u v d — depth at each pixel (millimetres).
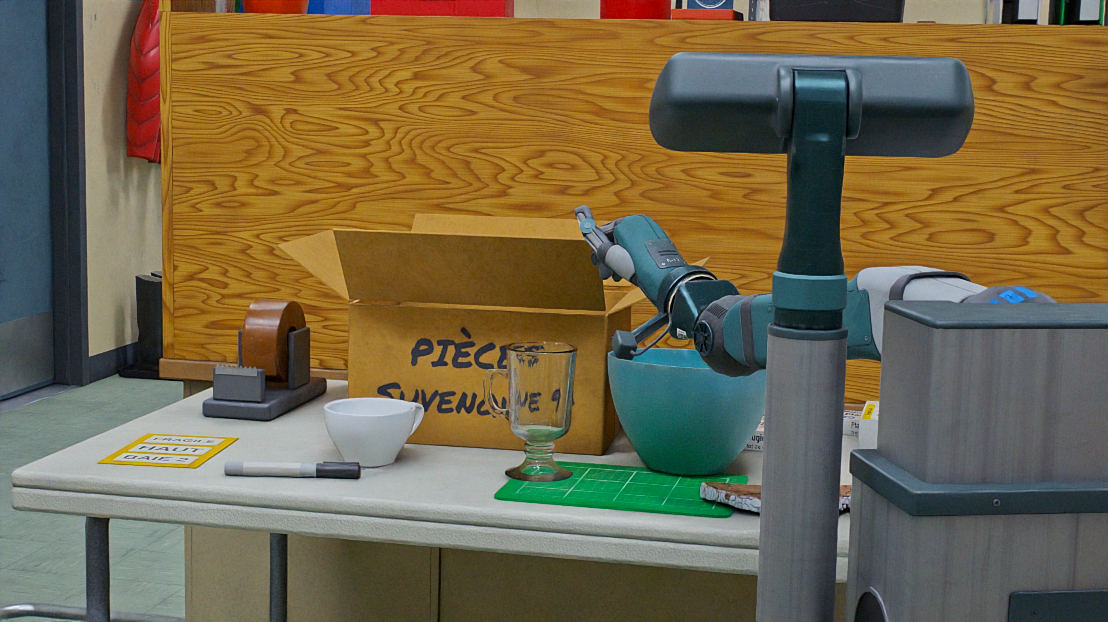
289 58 2331
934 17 9690
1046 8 9544
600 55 2231
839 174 1064
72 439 5215
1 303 5700
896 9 2197
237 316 2400
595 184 2255
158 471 1753
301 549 2464
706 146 1145
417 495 1678
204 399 2140
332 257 2008
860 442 1880
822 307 1071
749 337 1456
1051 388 1043
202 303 2410
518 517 1624
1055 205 2123
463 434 1895
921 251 2169
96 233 6133
